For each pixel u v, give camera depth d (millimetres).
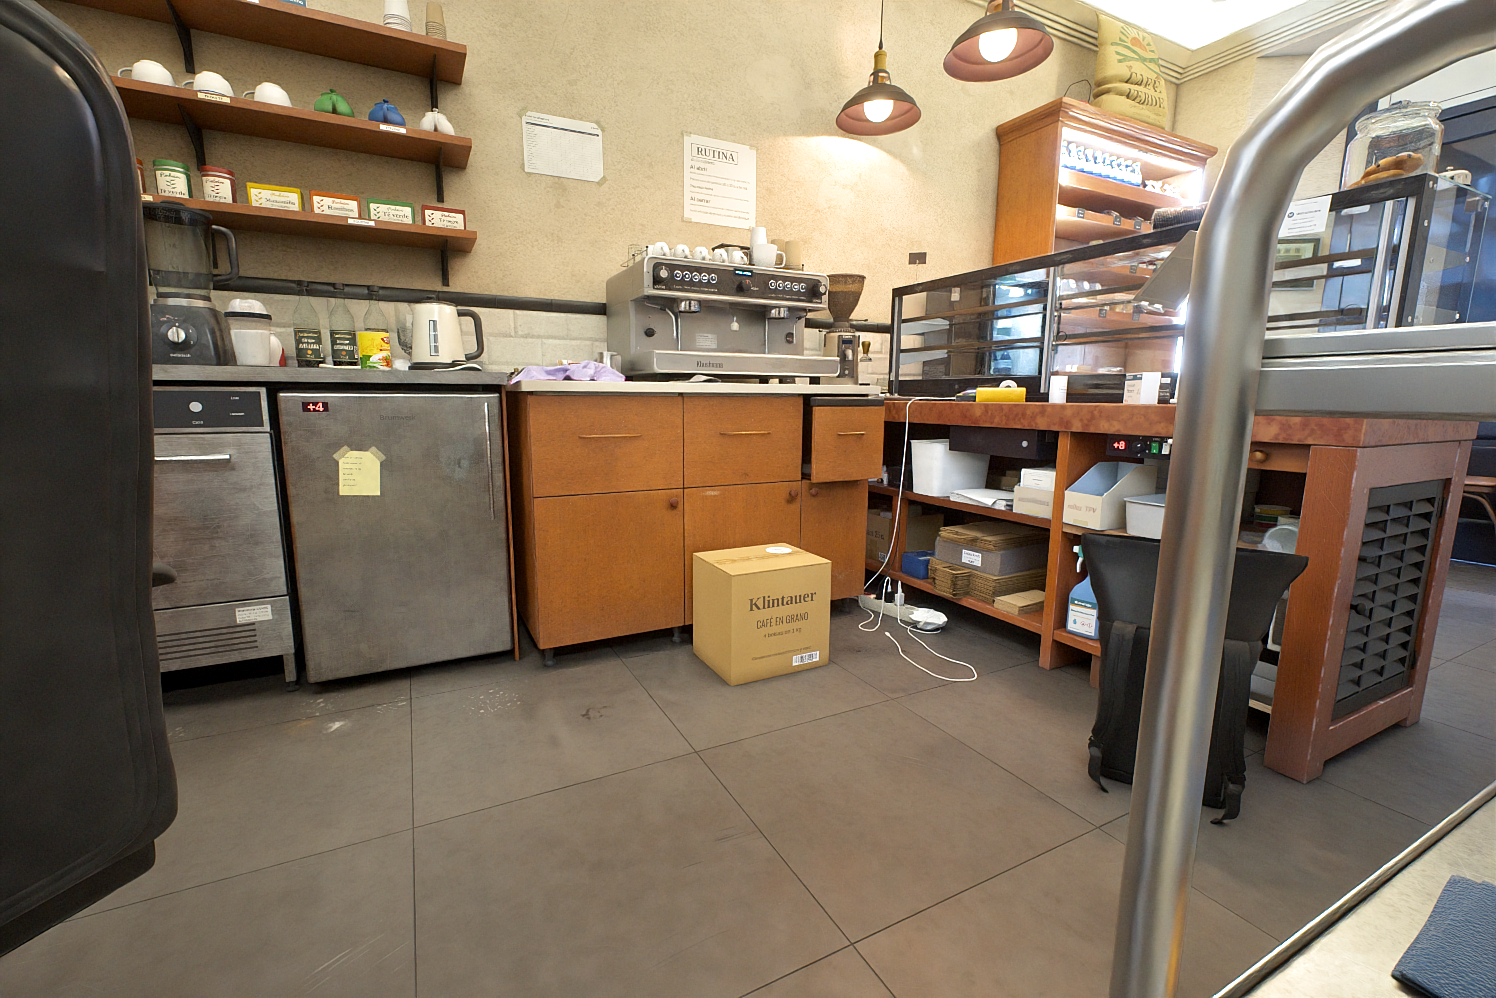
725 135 2687
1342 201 1452
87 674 441
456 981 914
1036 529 2386
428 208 2058
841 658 2052
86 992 894
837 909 1047
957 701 1766
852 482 2350
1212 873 1132
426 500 1823
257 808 1293
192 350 1645
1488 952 380
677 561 2070
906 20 3010
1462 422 1497
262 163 2010
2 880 411
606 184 2496
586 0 2368
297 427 1659
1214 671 253
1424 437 1407
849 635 2251
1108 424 1727
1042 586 2294
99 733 451
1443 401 197
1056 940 990
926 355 2921
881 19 2707
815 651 1972
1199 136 3882
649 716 1673
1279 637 1486
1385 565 1462
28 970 928
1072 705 1747
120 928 1001
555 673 1928
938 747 1534
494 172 2311
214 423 1591
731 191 2733
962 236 3357
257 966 936
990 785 1385
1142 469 1799
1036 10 3284
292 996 890
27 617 405
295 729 1598
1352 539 1322
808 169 2888
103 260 400
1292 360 235
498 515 1920
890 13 2965
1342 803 1330
